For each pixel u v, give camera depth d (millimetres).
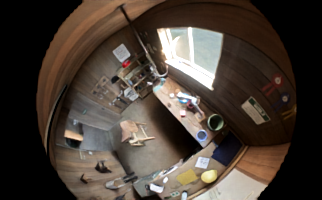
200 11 251
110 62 1544
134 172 1714
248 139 618
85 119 1626
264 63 155
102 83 1723
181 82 1564
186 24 454
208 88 890
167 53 1221
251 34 120
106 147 2418
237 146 770
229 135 913
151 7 416
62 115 754
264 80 212
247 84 388
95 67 1312
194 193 601
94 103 1674
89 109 1618
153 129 2290
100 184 640
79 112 1349
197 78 984
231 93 632
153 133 2230
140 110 2758
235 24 161
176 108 1433
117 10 157
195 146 1738
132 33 1353
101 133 2863
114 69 1758
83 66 1022
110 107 2459
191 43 774
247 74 342
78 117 1367
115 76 1756
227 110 846
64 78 277
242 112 594
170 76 1806
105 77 1688
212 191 337
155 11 476
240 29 161
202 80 948
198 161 899
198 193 551
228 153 785
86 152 1052
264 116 294
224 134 910
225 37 305
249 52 223
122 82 2214
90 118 1779
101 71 1511
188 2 219
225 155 791
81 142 3203
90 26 121
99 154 1456
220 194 223
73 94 1111
